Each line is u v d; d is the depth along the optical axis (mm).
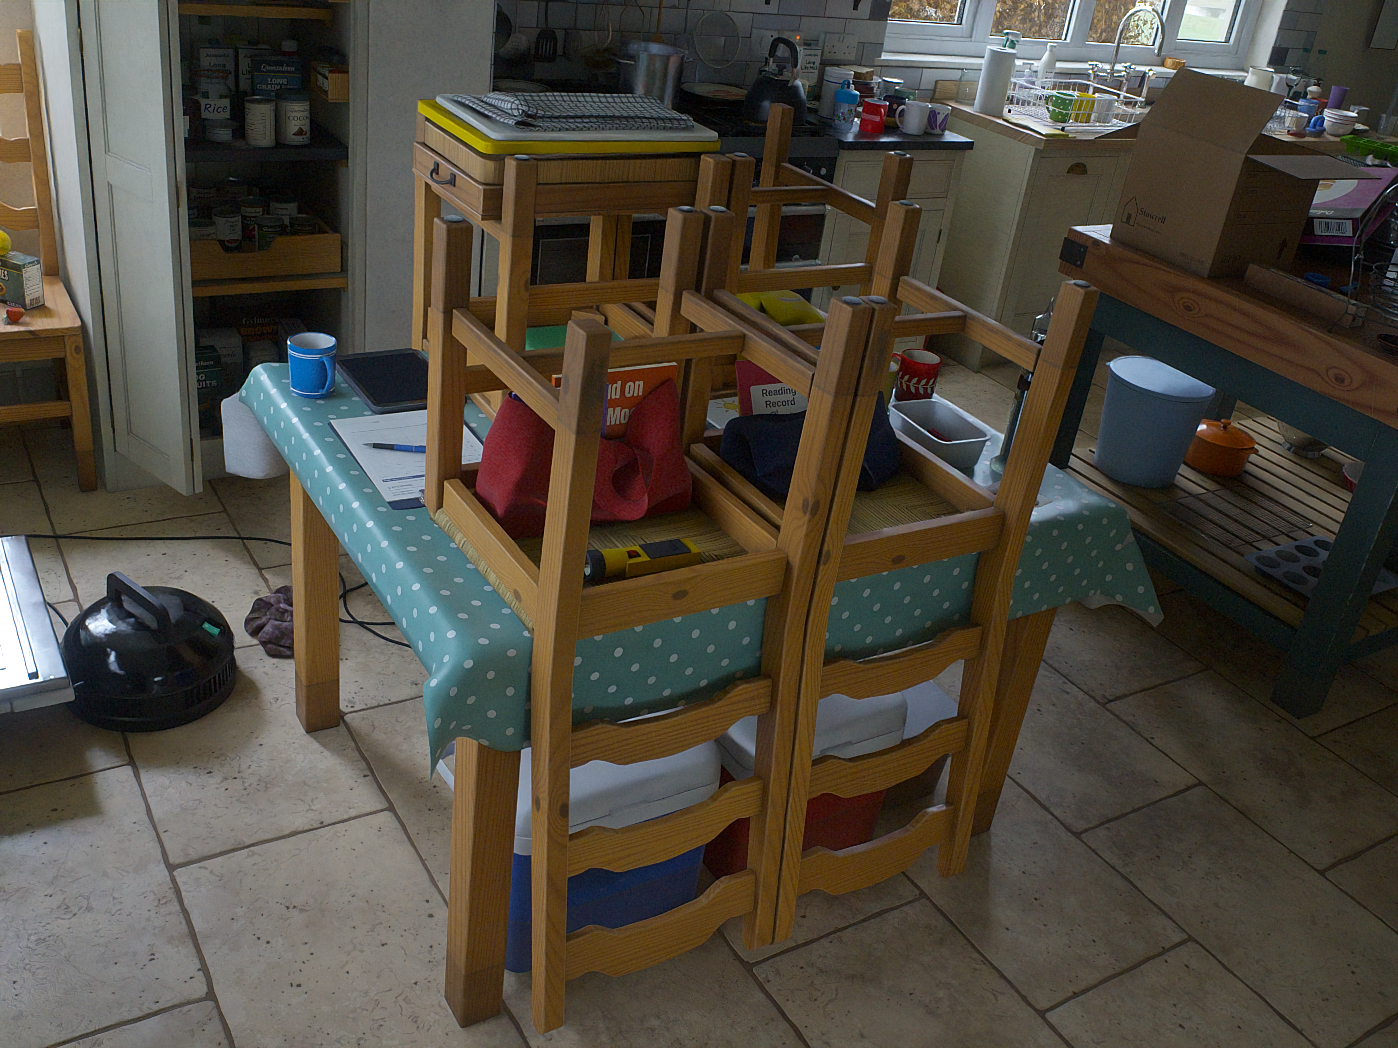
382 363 2405
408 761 2611
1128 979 2340
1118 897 2527
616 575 1807
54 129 3226
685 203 2317
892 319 1658
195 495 3425
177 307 2954
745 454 2037
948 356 5112
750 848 2028
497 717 1709
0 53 3298
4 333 3067
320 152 3321
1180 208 3239
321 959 2147
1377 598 3313
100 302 3143
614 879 2181
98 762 2487
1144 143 3301
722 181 2252
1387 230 3422
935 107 4286
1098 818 2734
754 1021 2152
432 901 2292
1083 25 5371
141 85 2778
